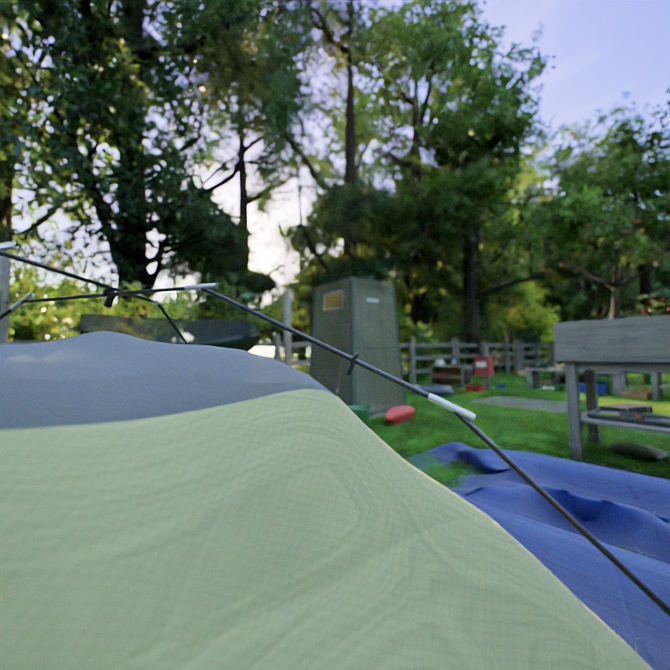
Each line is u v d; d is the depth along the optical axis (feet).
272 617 1.026
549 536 3.983
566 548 3.811
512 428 10.958
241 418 1.399
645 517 4.439
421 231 35.443
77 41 17.234
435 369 25.597
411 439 10.221
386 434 10.454
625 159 34.916
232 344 14.948
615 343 7.842
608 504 4.641
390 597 1.213
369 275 31.293
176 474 1.132
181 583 0.965
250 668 0.930
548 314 50.616
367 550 1.288
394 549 1.329
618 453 8.356
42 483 0.944
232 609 0.989
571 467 6.324
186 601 0.948
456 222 31.030
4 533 0.845
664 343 7.197
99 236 20.492
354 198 28.583
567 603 1.355
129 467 1.077
